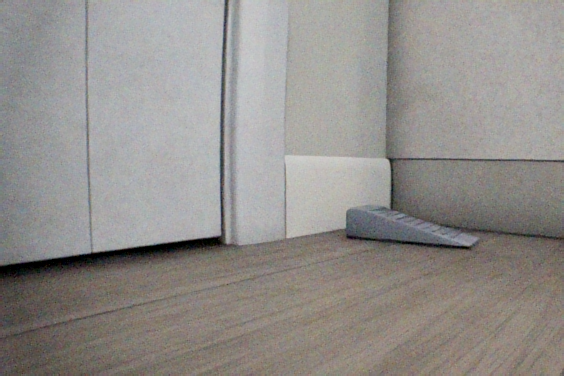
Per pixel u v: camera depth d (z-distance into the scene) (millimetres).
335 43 453
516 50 435
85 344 147
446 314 200
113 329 162
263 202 370
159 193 303
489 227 467
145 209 294
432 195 507
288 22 395
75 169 253
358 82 490
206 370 134
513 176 448
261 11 352
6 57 222
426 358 152
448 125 488
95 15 256
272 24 363
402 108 523
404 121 523
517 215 448
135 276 242
